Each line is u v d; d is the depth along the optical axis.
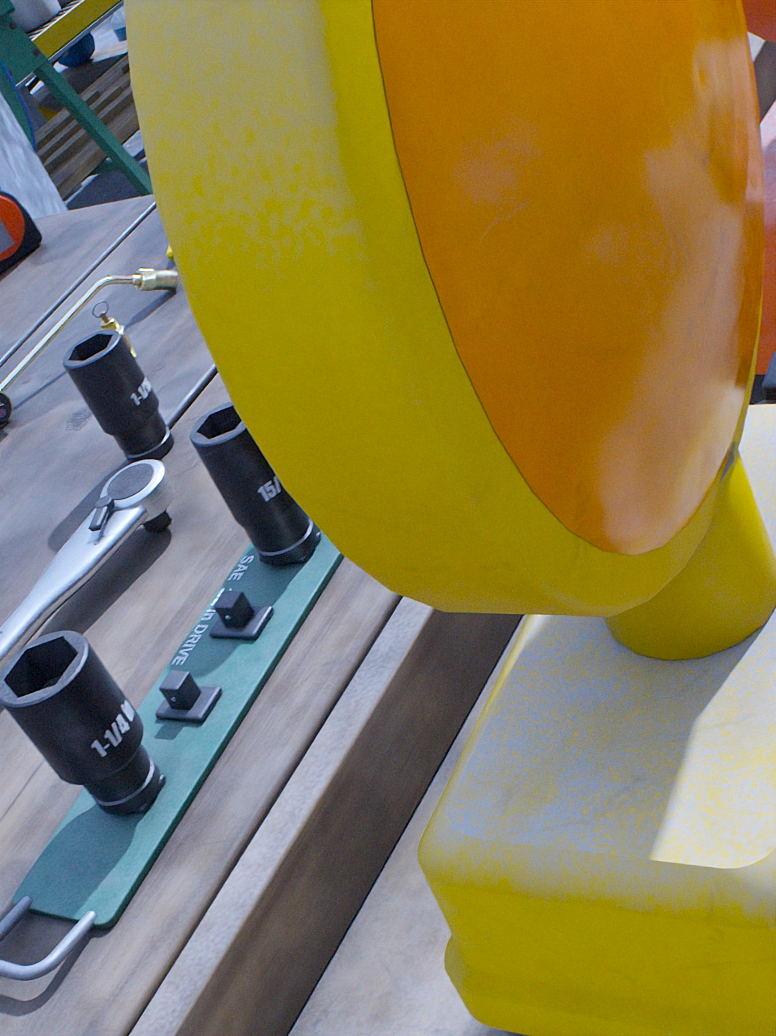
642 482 0.226
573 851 0.276
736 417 0.266
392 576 0.220
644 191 0.198
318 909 0.447
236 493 0.681
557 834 0.280
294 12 0.153
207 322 0.183
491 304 0.180
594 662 0.309
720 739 0.278
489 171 0.175
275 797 0.619
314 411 0.185
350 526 0.206
